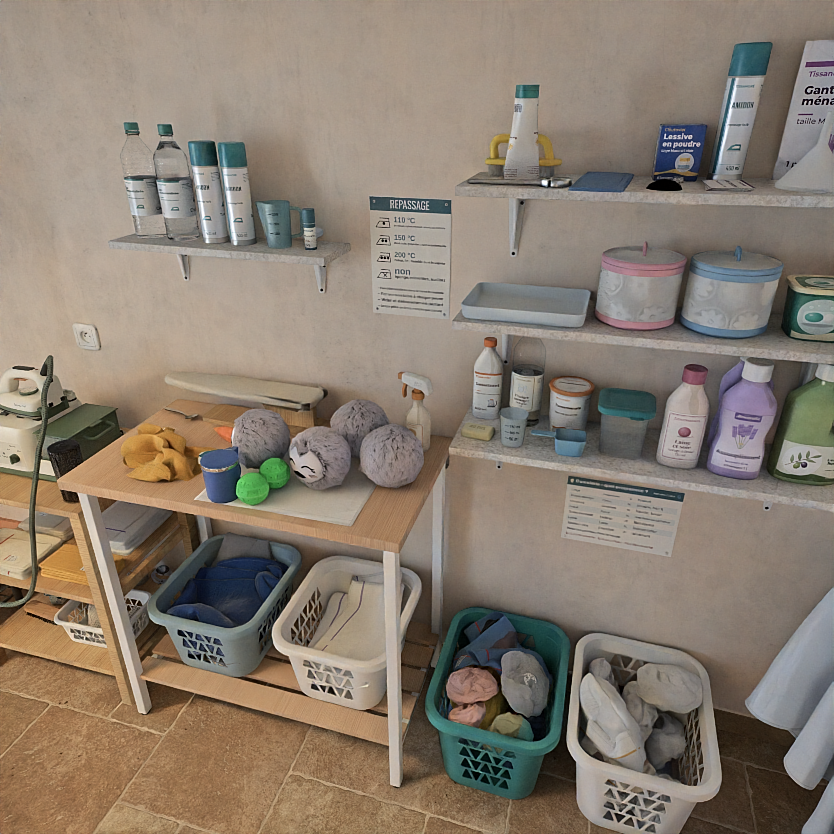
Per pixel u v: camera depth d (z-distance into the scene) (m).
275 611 2.066
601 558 1.872
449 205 1.555
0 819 1.784
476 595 2.073
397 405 1.847
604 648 1.954
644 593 1.882
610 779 1.654
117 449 1.770
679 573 1.819
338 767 1.894
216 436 1.833
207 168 1.582
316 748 1.947
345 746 1.952
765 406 1.354
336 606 2.069
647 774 1.571
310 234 1.574
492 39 1.382
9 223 1.964
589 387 1.581
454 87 1.443
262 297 1.821
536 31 1.353
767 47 1.203
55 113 1.759
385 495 1.566
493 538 1.954
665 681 1.778
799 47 1.245
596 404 1.670
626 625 1.951
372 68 1.475
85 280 1.975
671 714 1.948
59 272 1.991
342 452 1.537
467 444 1.584
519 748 1.631
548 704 1.949
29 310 2.093
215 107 1.622
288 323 1.833
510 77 1.402
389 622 1.557
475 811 1.781
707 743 1.649
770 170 1.341
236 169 1.560
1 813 1.798
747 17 1.247
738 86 1.235
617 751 1.608
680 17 1.275
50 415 1.887
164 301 1.925
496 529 1.936
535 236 1.531
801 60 1.227
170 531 2.209
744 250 1.417
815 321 1.276
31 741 1.985
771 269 1.250
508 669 1.816
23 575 1.970
